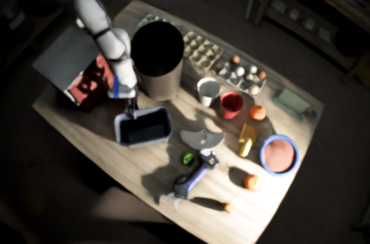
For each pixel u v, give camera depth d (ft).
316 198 5.731
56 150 6.182
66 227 5.468
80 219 5.564
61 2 2.072
